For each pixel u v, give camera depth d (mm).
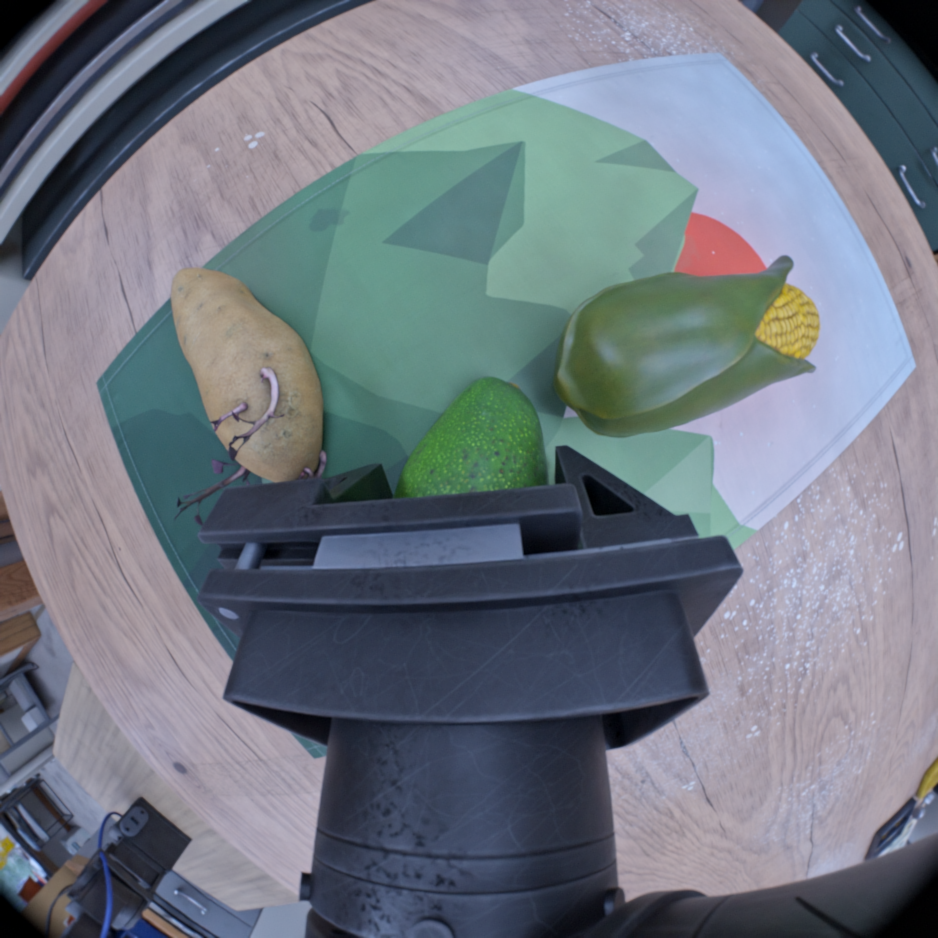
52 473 188
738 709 182
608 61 146
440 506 73
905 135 272
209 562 182
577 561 59
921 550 165
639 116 148
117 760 276
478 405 131
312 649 56
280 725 65
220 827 215
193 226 168
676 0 130
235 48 186
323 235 164
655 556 56
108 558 190
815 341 115
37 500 191
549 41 146
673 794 190
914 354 152
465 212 160
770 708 181
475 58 151
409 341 167
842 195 144
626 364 110
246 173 164
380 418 171
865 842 206
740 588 175
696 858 200
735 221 152
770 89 137
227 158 163
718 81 139
